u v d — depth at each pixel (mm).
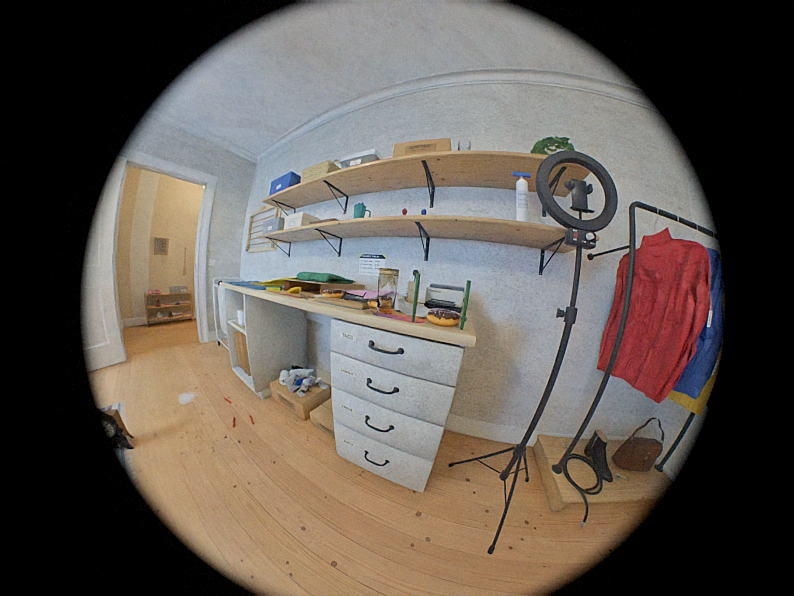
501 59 515
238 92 662
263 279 1692
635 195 498
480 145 820
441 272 1006
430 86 829
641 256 411
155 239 1365
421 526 450
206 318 1557
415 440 514
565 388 786
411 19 359
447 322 474
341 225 907
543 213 752
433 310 510
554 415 813
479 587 198
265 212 1619
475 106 774
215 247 1553
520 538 342
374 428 523
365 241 1165
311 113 1119
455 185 899
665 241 286
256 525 310
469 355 992
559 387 800
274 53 456
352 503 525
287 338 1238
